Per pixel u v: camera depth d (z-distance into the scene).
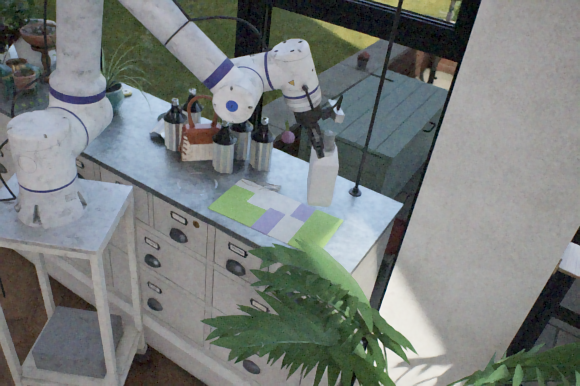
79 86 1.408
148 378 2.072
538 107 1.191
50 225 1.417
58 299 2.347
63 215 1.423
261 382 1.896
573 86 1.129
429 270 1.579
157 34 1.152
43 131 1.304
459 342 1.642
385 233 1.756
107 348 1.621
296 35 5.998
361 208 1.707
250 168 1.830
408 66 4.726
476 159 1.335
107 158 1.783
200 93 4.461
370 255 1.682
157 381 2.065
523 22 1.128
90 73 1.410
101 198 1.556
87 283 2.279
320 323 1.119
